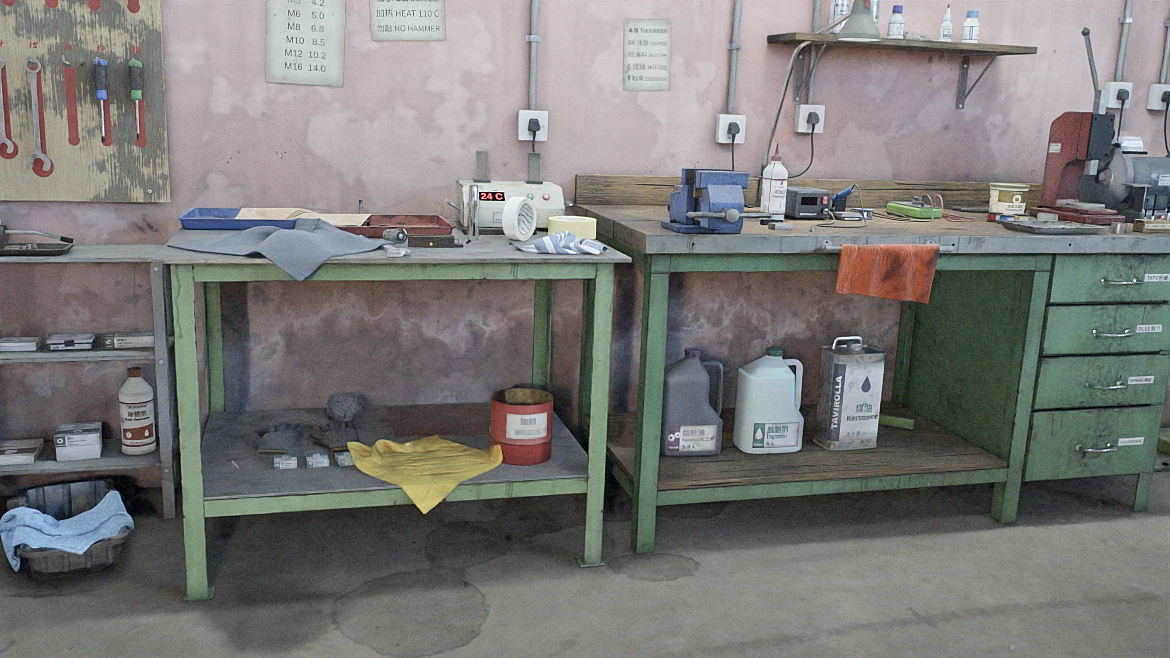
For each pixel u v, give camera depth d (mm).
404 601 2376
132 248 2752
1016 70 3441
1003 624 2380
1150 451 3056
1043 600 2507
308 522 2790
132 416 2767
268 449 2584
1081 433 2972
